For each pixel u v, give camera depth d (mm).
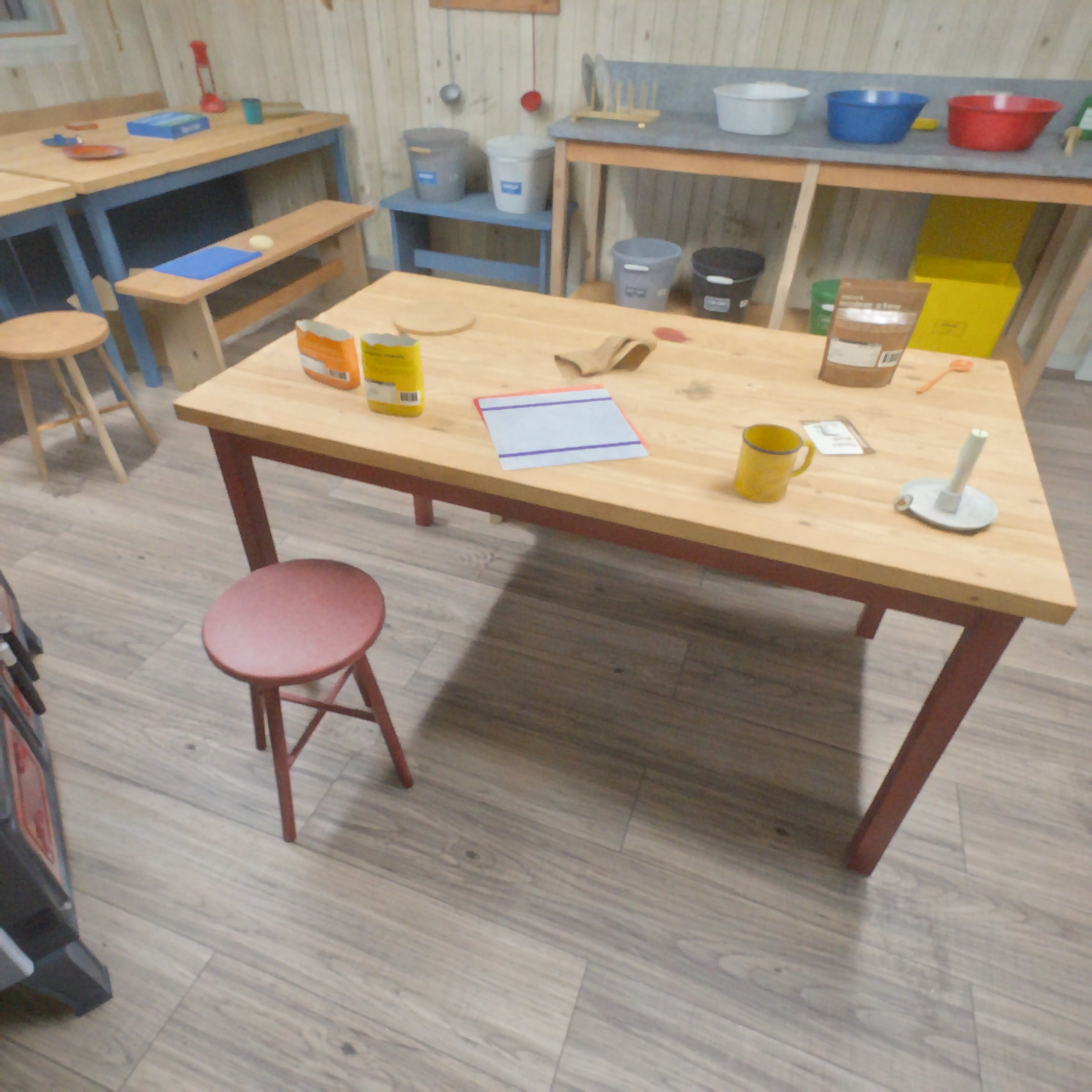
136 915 1336
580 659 1839
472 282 3979
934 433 1268
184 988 1245
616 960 1289
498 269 3666
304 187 4017
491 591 2032
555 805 1519
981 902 1391
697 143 2705
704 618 1967
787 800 1543
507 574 2091
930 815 1527
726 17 2959
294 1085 1144
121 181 2561
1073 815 1540
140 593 1995
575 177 3493
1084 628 1976
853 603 2029
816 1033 1214
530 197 3328
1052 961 1316
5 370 3006
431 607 1976
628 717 1701
